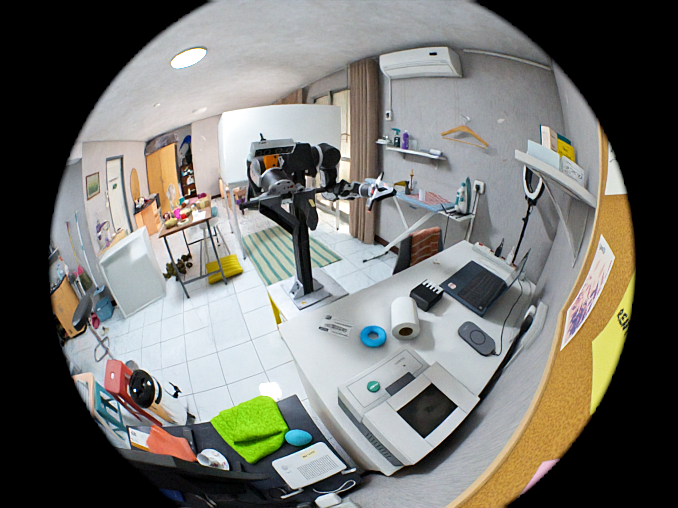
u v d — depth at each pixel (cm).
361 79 158.6
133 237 127.0
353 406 32.0
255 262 227.1
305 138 205.4
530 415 8.1
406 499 11.4
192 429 39.4
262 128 172.6
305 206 38.4
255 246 257.8
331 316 67.0
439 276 84.1
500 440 10.9
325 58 151.1
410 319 55.0
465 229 157.9
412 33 69.9
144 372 56.8
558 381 7.5
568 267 26.8
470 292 72.5
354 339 59.5
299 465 36.7
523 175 88.5
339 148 235.5
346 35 90.5
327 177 93.8
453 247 105.2
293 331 61.5
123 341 104.2
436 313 66.9
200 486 8.9
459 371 47.2
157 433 26.2
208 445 36.3
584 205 17.8
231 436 41.8
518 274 47.6
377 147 204.6
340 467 36.9
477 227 146.8
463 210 130.4
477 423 26.4
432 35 63.3
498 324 59.3
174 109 174.2
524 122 71.2
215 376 111.2
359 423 33.2
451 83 104.4
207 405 90.5
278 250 249.1
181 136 356.3
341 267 221.4
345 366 51.9
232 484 19.1
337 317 66.6
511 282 51.0
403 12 38.7
